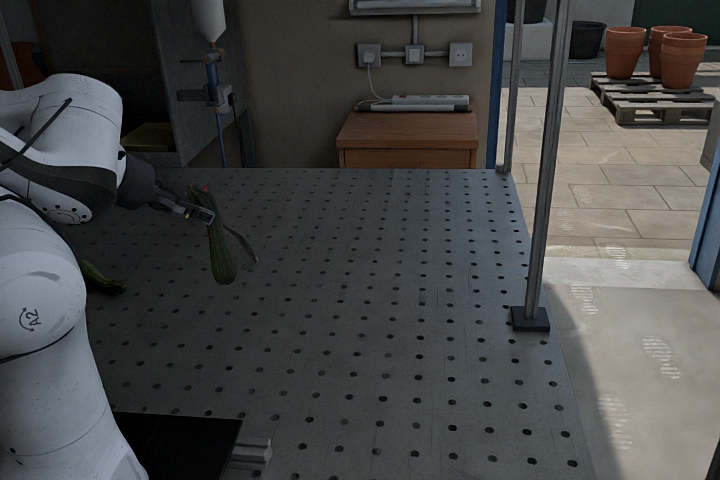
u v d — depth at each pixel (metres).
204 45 1.988
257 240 1.338
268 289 1.155
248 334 1.030
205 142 2.022
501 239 1.294
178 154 1.834
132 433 0.787
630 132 4.479
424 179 1.611
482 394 0.876
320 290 1.144
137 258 1.287
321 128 2.486
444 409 0.852
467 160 1.953
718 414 1.949
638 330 2.361
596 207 3.363
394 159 1.988
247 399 0.887
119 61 2.222
